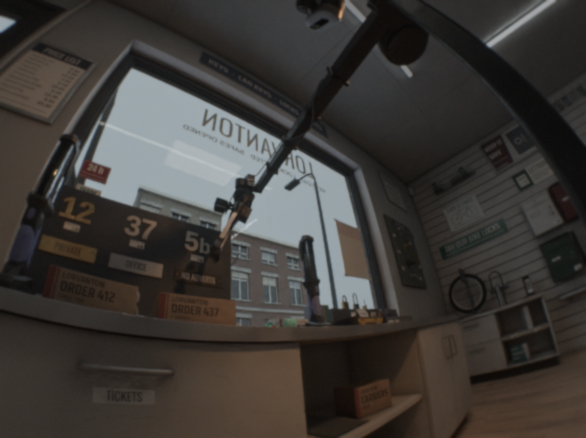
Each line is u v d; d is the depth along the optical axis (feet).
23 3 2.320
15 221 1.667
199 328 1.249
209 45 5.023
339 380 3.264
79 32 2.921
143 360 1.026
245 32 4.849
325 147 6.742
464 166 8.064
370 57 5.477
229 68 5.239
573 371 2.899
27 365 0.676
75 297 1.120
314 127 6.570
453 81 5.911
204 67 4.667
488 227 7.123
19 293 0.750
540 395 2.764
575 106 4.973
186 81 4.539
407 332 2.988
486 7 3.908
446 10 4.194
